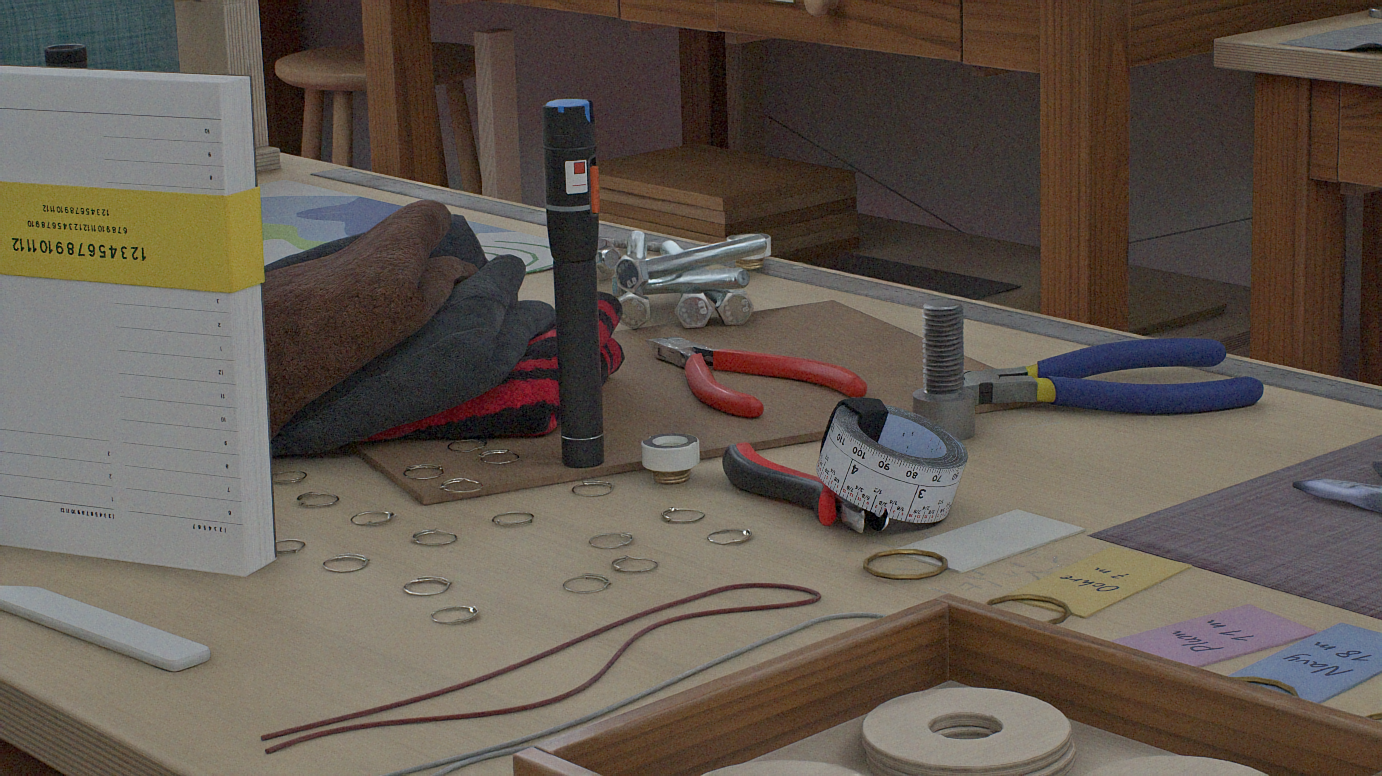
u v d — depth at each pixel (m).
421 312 1.338
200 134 1.168
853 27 3.186
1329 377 1.458
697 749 0.965
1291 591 1.146
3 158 1.214
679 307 1.579
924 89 4.060
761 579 1.183
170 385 1.202
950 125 4.035
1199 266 3.739
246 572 1.207
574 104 1.288
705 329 1.580
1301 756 0.937
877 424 1.263
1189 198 3.730
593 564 1.209
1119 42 2.955
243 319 1.189
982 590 1.161
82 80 1.188
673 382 1.473
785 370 1.468
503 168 3.908
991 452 1.349
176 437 1.207
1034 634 1.015
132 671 1.102
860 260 3.779
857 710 1.018
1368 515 1.236
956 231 3.949
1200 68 3.673
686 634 1.122
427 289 1.365
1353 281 3.555
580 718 1.035
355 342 1.338
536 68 4.740
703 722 0.965
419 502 1.302
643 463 1.316
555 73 4.703
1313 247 2.939
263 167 2.110
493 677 1.083
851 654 1.011
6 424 1.244
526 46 4.749
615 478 1.328
